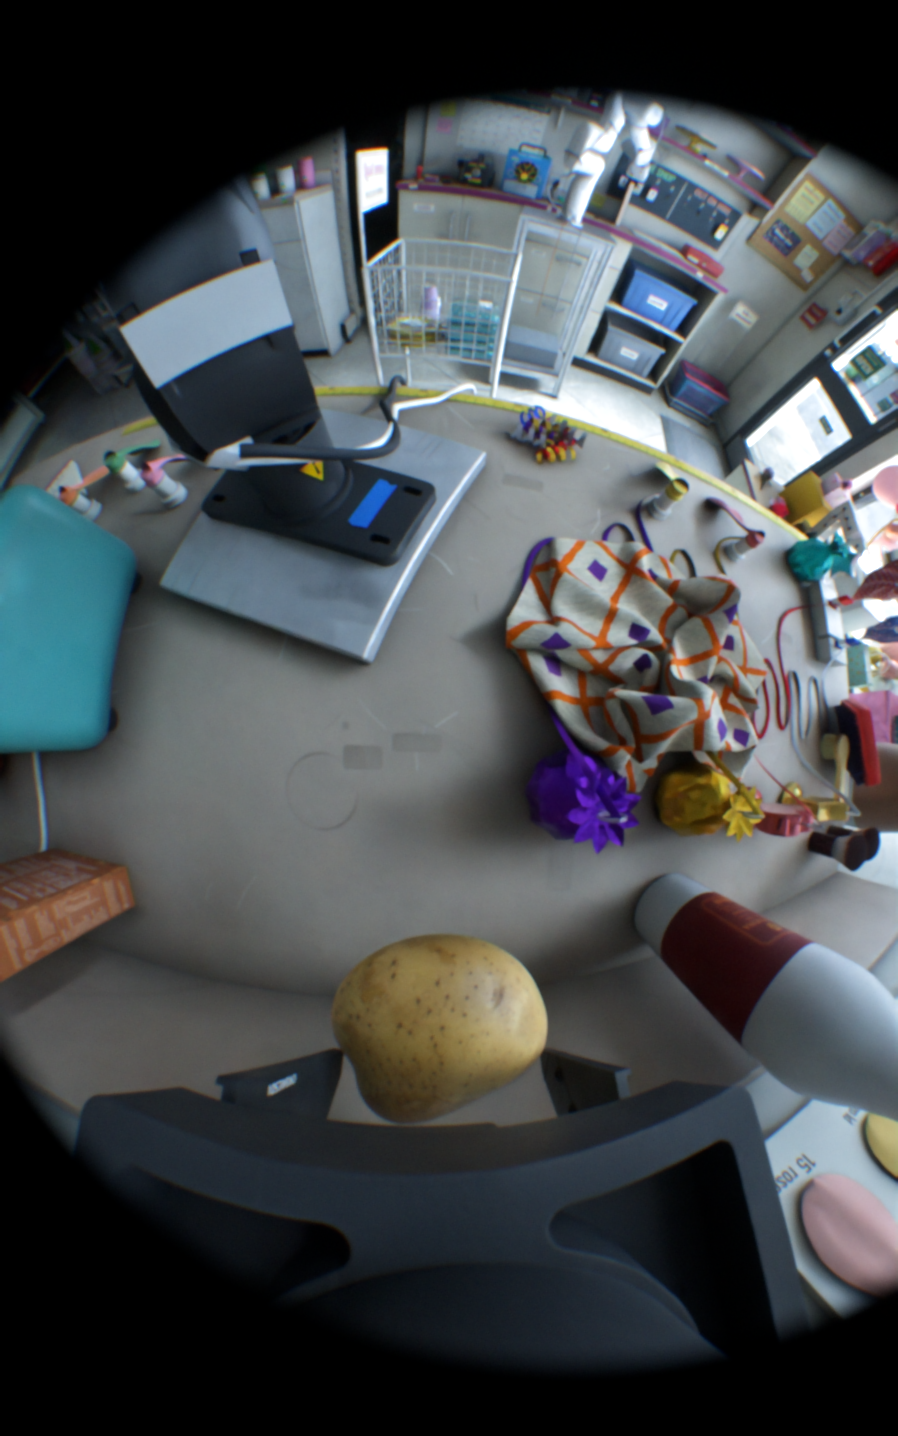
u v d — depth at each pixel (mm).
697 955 156
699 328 984
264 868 146
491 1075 62
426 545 178
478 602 199
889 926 204
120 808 100
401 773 181
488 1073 62
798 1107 82
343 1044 56
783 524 333
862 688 993
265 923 142
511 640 190
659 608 239
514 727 206
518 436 200
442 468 174
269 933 142
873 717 680
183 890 118
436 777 189
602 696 225
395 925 175
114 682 99
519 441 209
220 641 137
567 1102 59
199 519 112
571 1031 158
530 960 205
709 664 229
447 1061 58
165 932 106
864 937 202
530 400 1136
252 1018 104
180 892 117
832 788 256
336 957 158
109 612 78
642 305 780
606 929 227
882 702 653
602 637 209
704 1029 150
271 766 152
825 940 217
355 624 159
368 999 64
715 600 236
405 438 163
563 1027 161
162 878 111
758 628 294
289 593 143
